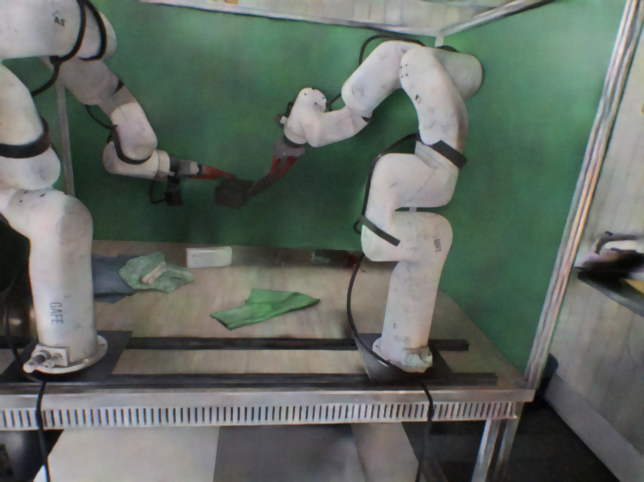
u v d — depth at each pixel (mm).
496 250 1065
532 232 929
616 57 707
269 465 1237
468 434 1953
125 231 1516
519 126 991
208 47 1364
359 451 1491
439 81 703
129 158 953
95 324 822
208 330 1005
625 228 1822
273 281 1305
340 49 1416
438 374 871
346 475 1227
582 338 2033
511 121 1024
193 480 1322
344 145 1518
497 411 863
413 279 829
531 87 953
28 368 735
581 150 797
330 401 809
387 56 817
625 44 689
